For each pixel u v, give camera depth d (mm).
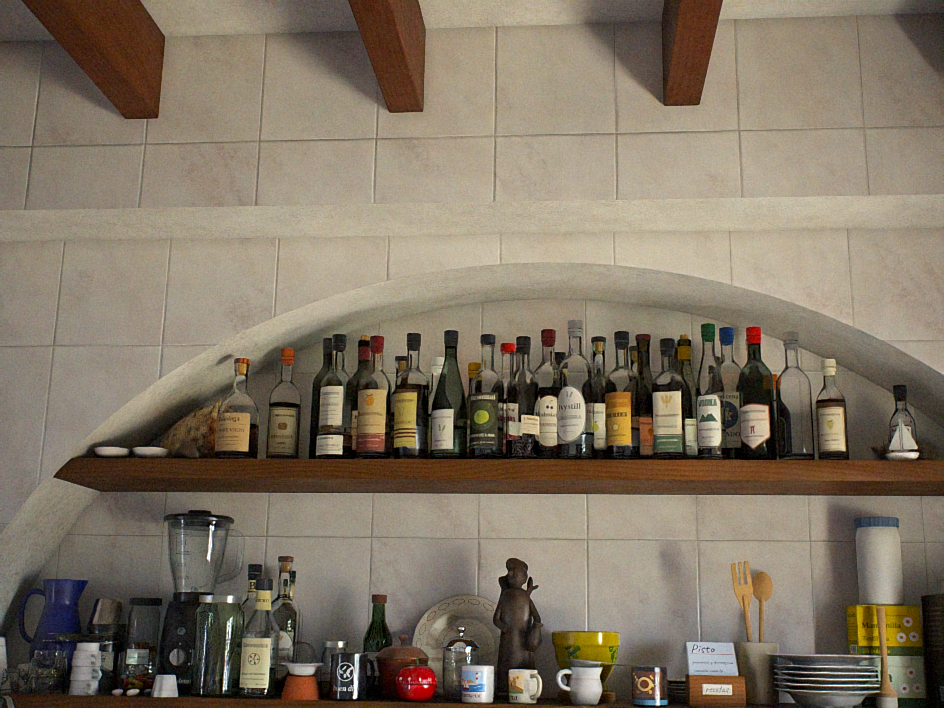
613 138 2383
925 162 2313
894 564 2501
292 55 2494
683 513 2668
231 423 2548
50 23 2098
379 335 2835
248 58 2501
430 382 2795
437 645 2623
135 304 2599
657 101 2394
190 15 2443
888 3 2355
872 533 2521
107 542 2770
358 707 2343
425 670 2367
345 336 2606
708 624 2604
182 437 2658
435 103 2437
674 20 2108
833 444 2422
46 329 2603
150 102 2437
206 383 2731
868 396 2695
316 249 2593
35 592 2676
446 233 2564
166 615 2586
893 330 2435
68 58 2540
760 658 2454
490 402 2510
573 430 2478
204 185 2438
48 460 2529
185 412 2808
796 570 2616
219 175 2441
